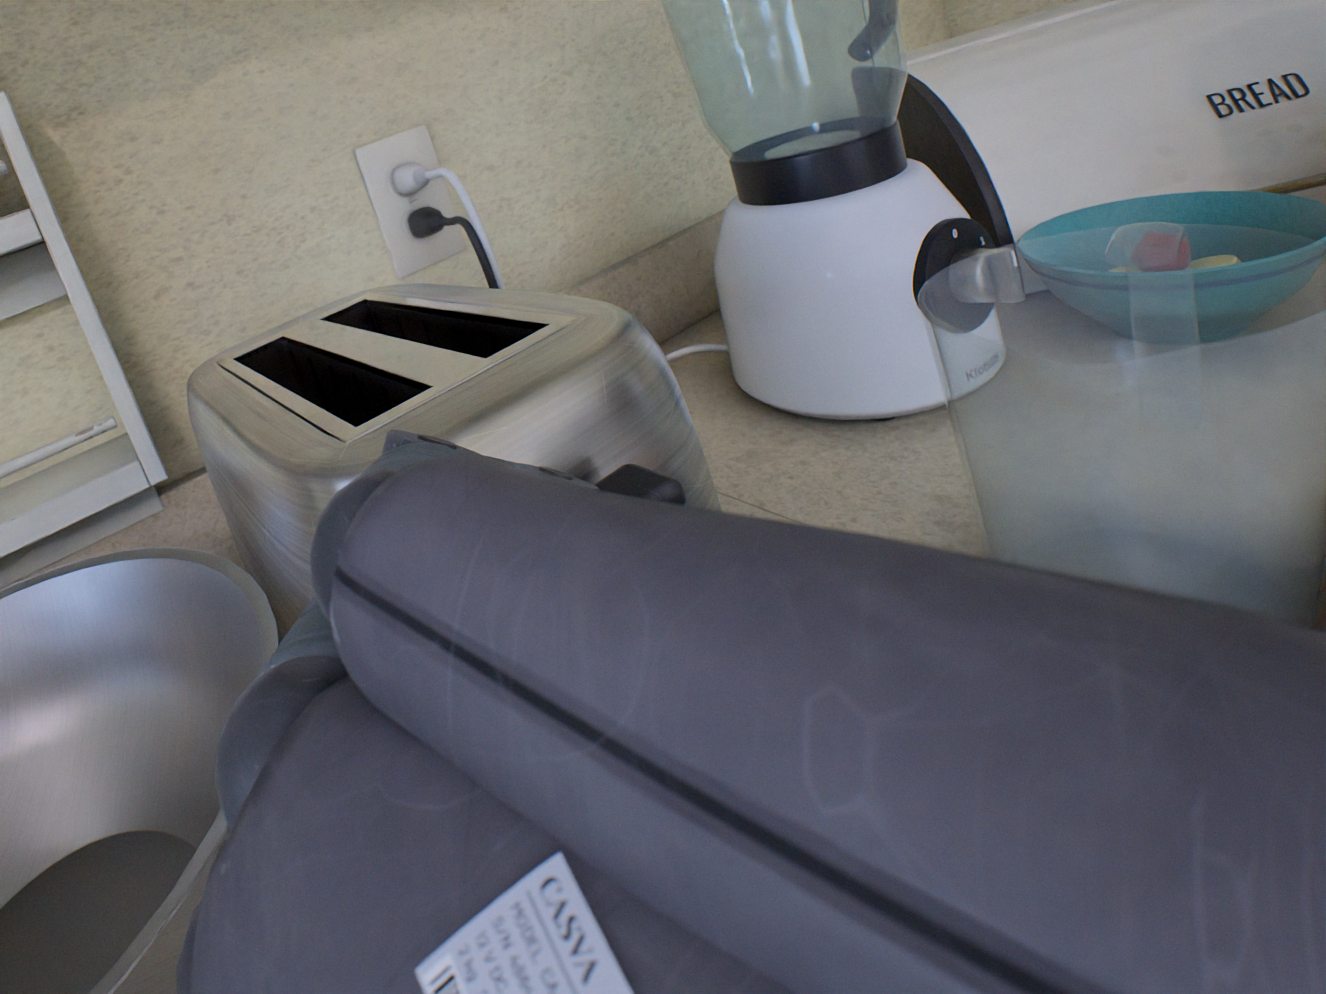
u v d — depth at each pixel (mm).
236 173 524
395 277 575
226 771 54
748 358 482
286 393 291
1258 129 435
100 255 490
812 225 424
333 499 57
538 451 209
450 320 333
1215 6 483
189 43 509
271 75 532
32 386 475
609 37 651
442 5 585
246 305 529
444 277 592
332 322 410
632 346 233
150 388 505
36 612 361
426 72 581
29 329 474
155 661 351
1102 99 486
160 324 506
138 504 484
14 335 470
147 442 430
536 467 103
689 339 648
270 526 242
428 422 217
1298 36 438
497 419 210
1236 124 442
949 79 561
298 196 542
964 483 353
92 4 483
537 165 624
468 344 326
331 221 553
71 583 363
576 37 637
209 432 313
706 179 702
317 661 61
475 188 601
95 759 341
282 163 537
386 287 429
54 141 477
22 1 466
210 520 505
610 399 221
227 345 525
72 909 288
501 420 210
